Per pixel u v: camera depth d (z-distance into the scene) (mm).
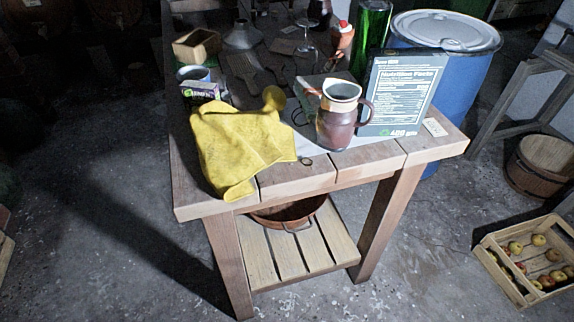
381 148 650
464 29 1307
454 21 1366
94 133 1978
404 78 569
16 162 1799
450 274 1323
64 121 2066
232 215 684
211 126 641
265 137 639
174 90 805
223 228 708
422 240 1438
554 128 1738
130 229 1485
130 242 1436
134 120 2069
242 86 816
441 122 709
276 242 1169
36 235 1460
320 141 636
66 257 1383
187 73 810
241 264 859
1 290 1278
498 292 1267
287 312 1219
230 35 972
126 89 2334
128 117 2092
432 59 543
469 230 1472
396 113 629
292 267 1100
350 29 928
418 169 777
